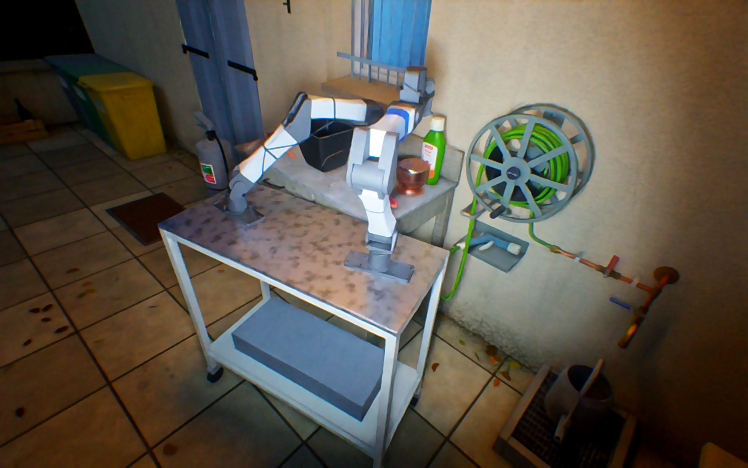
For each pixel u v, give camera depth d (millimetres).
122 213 2701
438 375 1763
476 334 1968
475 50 1359
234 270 2281
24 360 1745
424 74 921
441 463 1459
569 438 1487
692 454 1462
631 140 1160
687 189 1122
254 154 1169
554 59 1206
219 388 1660
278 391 1439
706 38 975
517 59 1278
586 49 1142
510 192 1262
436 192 1468
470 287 1857
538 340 1713
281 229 1195
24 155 3356
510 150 1423
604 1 1073
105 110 3124
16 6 3819
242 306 2052
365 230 1215
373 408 1385
